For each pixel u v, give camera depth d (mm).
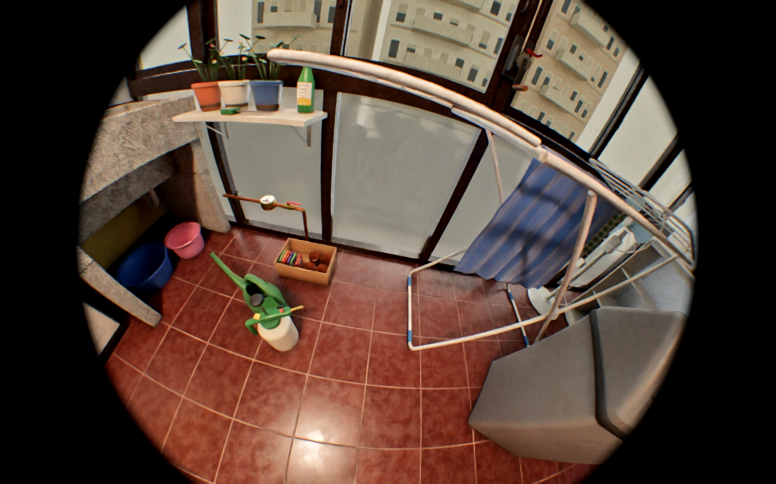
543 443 352
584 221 246
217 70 456
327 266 1003
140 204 732
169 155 643
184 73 474
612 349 288
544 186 338
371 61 541
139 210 732
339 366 725
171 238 808
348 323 879
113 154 298
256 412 508
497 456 514
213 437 387
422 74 563
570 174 188
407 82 156
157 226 886
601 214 360
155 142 443
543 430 328
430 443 553
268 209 920
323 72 553
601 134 597
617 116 496
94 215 337
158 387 411
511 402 499
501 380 651
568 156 667
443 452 528
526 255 491
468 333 959
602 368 281
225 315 733
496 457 511
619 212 475
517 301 1195
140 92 472
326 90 601
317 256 1078
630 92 409
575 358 387
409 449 530
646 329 225
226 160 837
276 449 437
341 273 1080
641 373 185
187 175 754
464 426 612
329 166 838
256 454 403
